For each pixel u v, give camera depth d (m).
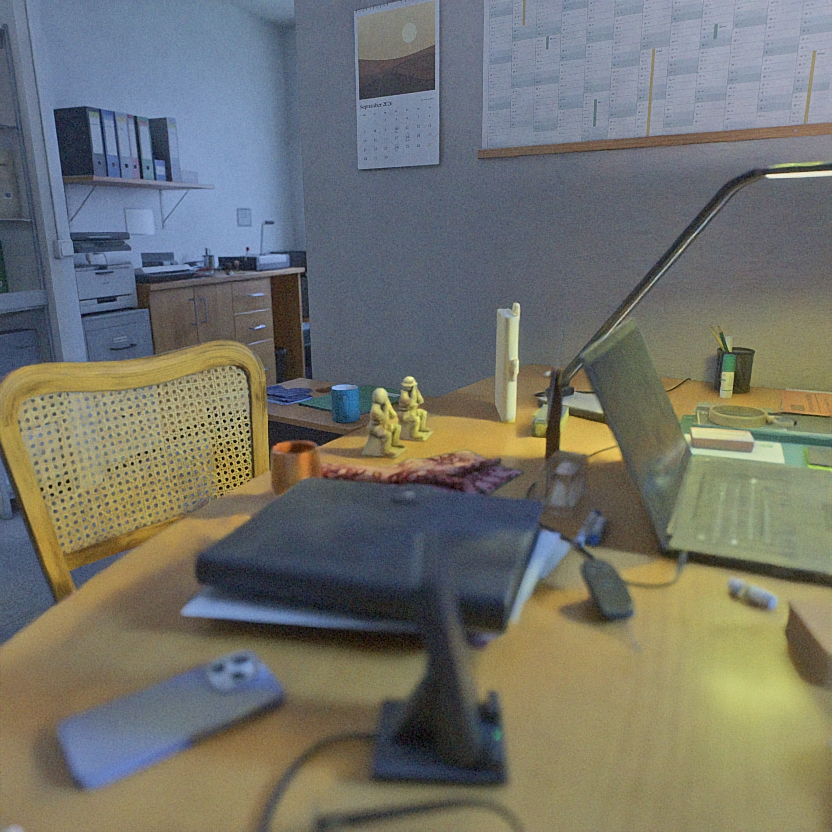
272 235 5.495
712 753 0.529
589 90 1.787
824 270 1.592
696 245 1.731
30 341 2.961
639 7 1.681
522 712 0.576
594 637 0.679
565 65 1.806
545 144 1.881
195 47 4.503
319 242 2.392
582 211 1.869
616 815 0.475
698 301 1.757
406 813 0.443
